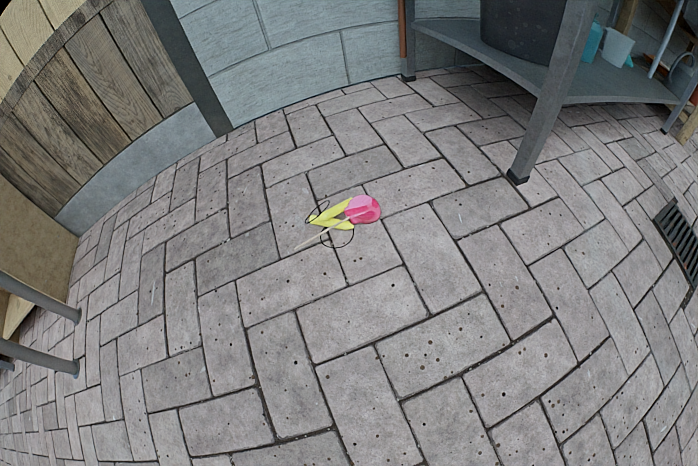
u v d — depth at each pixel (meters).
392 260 0.455
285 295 0.444
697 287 0.327
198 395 0.374
